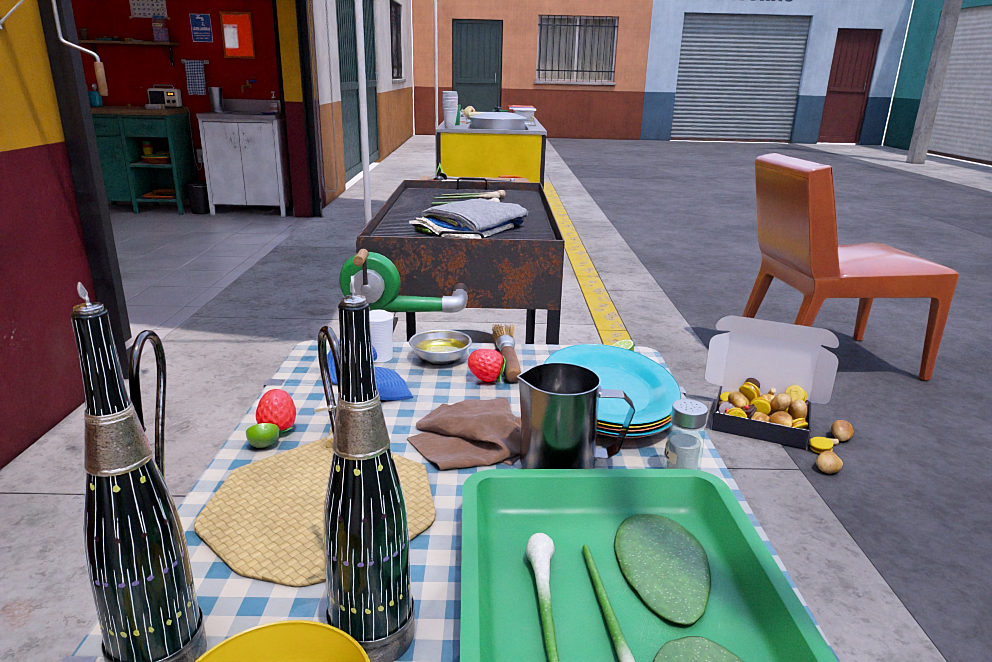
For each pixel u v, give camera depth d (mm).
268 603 597
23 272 2244
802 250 2744
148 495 474
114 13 5624
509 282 1596
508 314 3626
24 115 2234
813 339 2456
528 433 769
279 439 858
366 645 524
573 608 594
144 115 5533
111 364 445
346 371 469
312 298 3804
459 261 1578
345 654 495
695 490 727
